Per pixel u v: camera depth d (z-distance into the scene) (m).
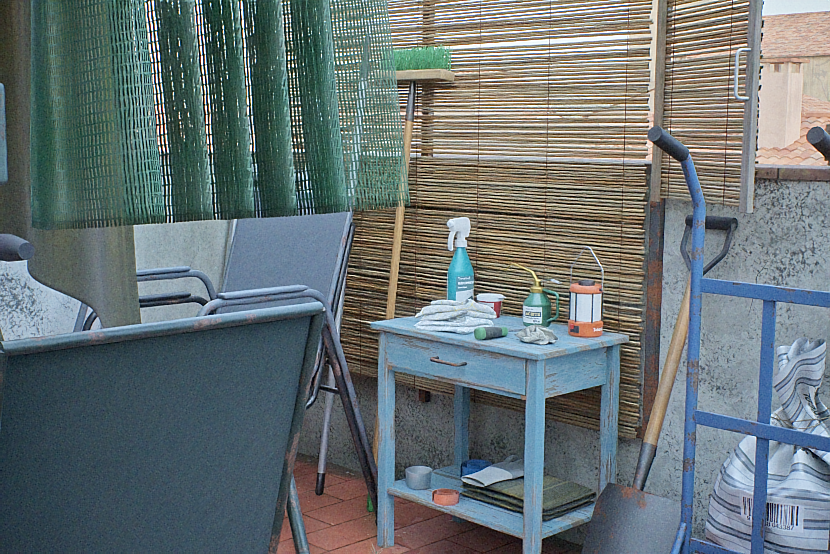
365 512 3.406
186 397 1.561
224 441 1.641
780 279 2.658
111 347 1.445
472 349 2.809
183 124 1.354
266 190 1.416
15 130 2.684
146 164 1.260
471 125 3.264
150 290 3.807
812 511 2.322
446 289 3.394
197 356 1.548
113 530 1.560
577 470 3.137
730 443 2.787
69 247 2.507
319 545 3.131
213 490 1.662
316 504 3.476
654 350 2.895
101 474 1.510
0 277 3.123
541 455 2.712
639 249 2.896
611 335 2.886
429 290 3.446
